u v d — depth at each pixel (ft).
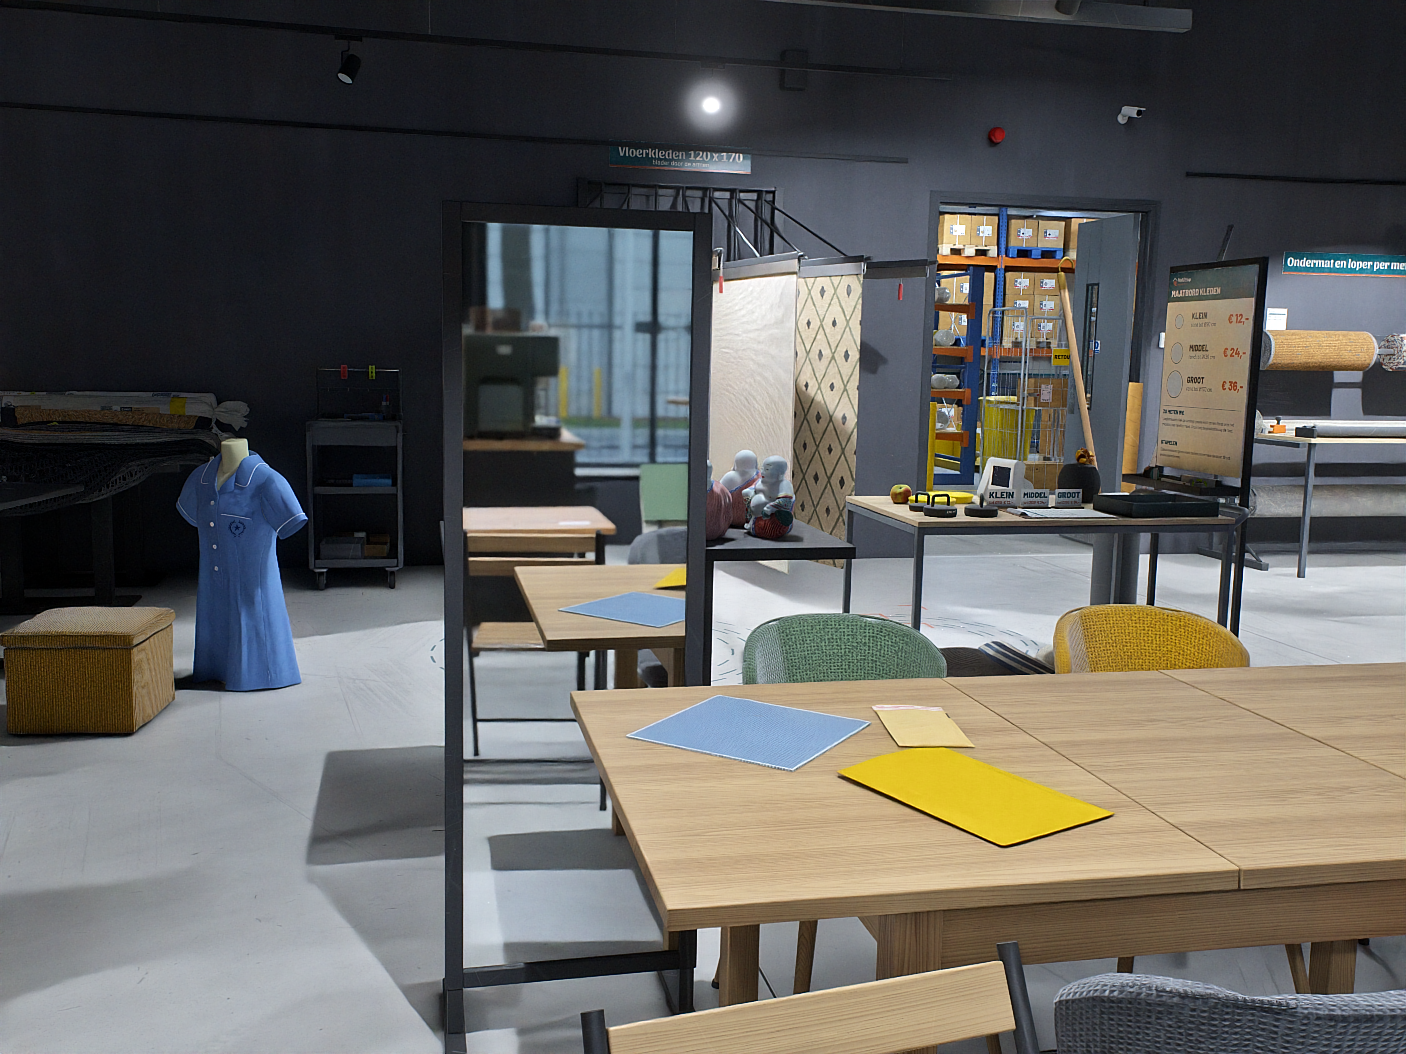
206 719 15.241
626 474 8.008
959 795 5.681
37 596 22.279
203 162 24.278
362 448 25.588
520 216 7.630
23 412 22.704
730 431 25.410
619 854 8.331
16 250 23.800
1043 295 59.221
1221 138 28.739
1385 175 29.742
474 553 7.868
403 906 10.275
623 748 6.367
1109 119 28.105
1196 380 16.941
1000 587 25.036
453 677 7.908
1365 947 9.981
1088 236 30.905
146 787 12.908
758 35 26.212
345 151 24.791
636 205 26.127
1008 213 61.681
